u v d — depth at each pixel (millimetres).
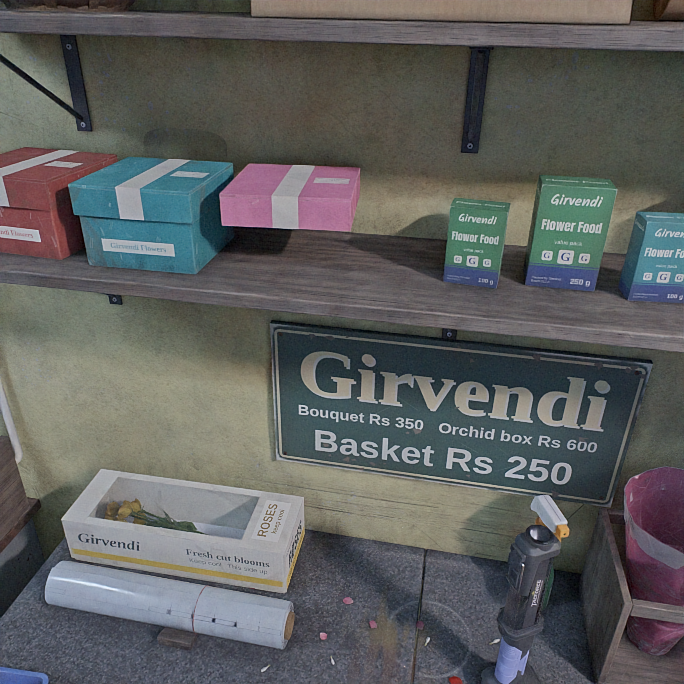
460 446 1105
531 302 748
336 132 902
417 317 726
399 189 923
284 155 933
